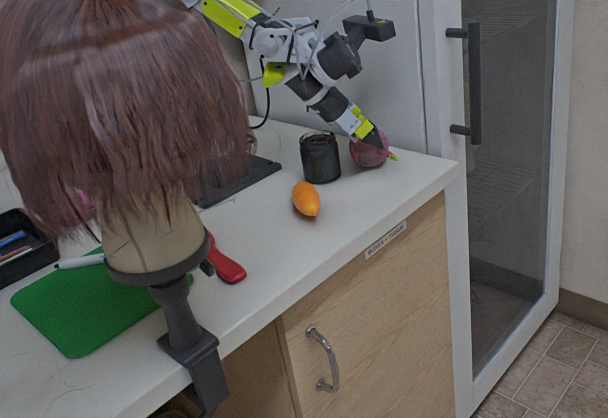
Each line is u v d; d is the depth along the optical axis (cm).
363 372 94.6
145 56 40.7
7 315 74.7
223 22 85.9
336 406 90.8
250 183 99.8
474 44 91.8
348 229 82.1
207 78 44.5
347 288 86.2
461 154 107.7
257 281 73.6
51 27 41.3
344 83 111.9
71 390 60.4
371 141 92.5
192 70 43.2
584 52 141.4
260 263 77.3
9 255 87.5
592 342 166.3
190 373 62.0
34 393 60.8
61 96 40.1
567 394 151.2
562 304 177.1
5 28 43.0
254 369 89.8
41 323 71.2
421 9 92.7
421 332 106.6
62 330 69.3
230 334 65.9
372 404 98.9
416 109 101.7
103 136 38.9
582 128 149.8
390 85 103.7
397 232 93.1
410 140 105.7
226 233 86.0
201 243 56.8
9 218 95.5
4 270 79.7
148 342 65.7
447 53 96.7
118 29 41.3
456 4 95.6
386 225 84.9
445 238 105.8
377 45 102.0
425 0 91.5
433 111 99.5
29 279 82.0
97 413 57.0
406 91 101.6
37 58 40.2
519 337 152.2
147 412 59.4
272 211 90.3
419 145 104.6
